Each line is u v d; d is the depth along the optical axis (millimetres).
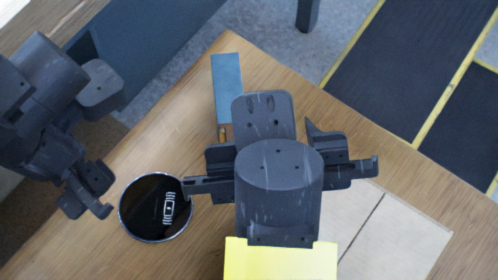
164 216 930
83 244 922
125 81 1576
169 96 1013
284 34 1926
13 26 807
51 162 648
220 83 913
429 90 1305
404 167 967
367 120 997
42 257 915
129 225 925
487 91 1566
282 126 539
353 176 606
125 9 1391
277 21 1944
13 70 567
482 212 941
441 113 1542
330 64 1888
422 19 1369
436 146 1509
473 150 1505
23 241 1505
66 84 584
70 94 595
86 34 1354
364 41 1349
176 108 1005
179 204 937
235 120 543
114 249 920
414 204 945
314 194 481
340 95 1302
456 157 1500
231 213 940
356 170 603
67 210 686
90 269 909
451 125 1531
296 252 484
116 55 1471
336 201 831
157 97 1846
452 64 1330
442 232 816
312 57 1896
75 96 609
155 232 921
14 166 624
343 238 813
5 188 1524
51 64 574
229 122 898
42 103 581
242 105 540
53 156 646
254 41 1917
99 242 923
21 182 1561
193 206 944
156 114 1001
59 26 875
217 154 625
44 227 932
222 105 904
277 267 483
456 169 1489
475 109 1547
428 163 970
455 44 1348
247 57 1040
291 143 510
